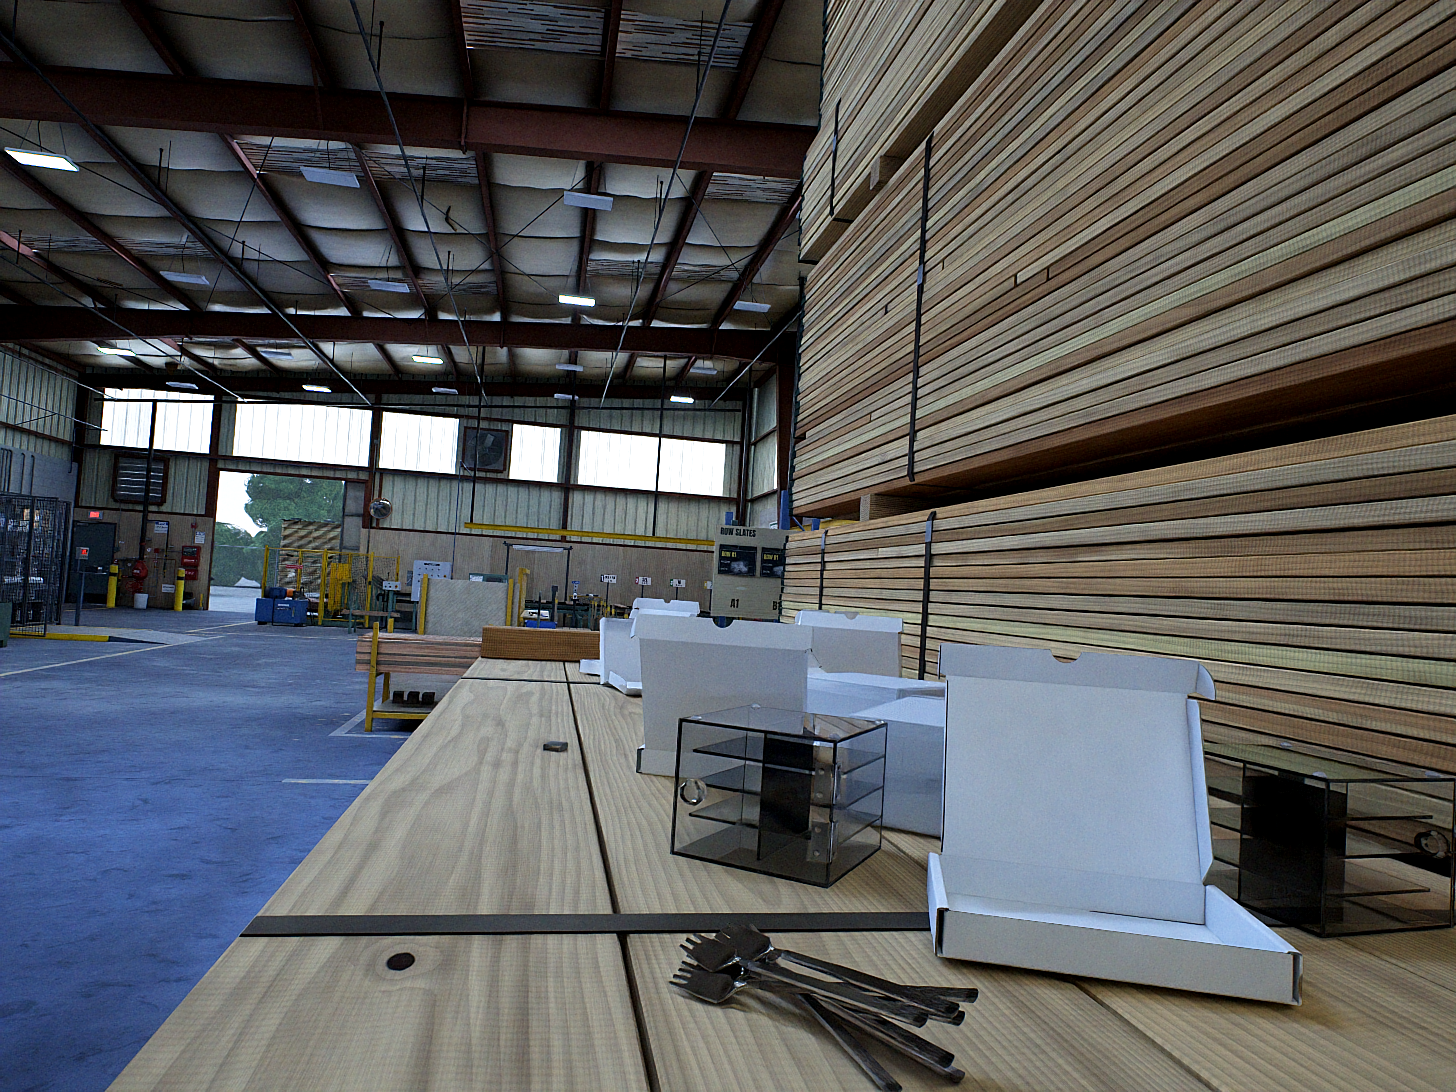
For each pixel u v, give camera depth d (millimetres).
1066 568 1798
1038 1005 547
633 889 710
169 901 3601
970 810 758
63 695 8498
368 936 586
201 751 6425
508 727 1434
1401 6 1173
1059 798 752
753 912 676
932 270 2637
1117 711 775
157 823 4636
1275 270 1347
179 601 22671
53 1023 2621
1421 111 1133
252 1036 454
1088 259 1835
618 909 684
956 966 599
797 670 1066
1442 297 1094
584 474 25867
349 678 11168
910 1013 452
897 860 835
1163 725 764
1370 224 1194
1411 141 1145
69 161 10222
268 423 24265
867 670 1906
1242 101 1441
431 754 1184
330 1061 435
